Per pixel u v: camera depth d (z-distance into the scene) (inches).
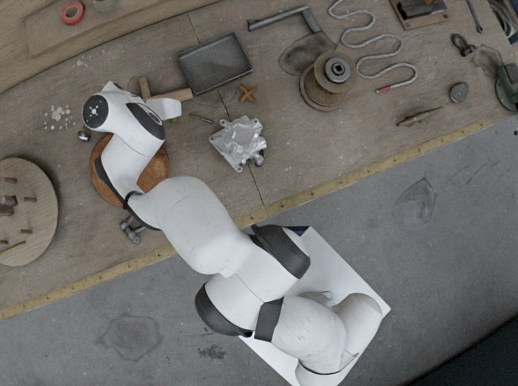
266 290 25.94
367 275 86.86
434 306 87.86
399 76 52.97
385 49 53.06
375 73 52.66
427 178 89.58
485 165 91.35
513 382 62.02
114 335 81.18
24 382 78.05
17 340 78.75
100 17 36.44
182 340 82.46
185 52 49.62
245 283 25.87
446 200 89.70
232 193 49.92
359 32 52.88
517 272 90.57
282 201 50.35
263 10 51.85
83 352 80.23
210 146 50.04
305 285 48.60
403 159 52.15
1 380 77.30
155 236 48.75
